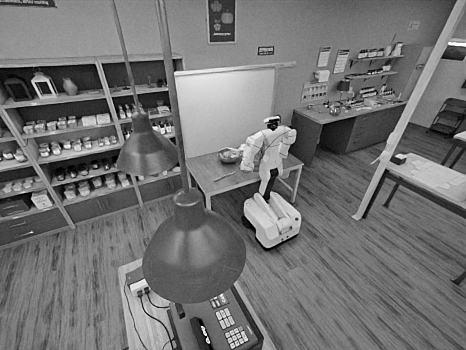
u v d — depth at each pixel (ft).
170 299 1.511
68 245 8.921
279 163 8.093
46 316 6.861
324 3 10.918
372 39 13.669
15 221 8.358
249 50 10.320
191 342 3.260
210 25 8.978
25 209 8.448
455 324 6.870
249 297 7.379
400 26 14.249
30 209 8.574
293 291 7.561
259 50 10.538
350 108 13.551
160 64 8.838
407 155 9.418
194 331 3.206
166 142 2.858
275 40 10.679
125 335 6.465
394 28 14.085
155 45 8.465
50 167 8.840
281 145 8.647
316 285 7.743
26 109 7.631
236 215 10.401
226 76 8.790
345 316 6.957
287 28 10.658
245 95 9.621
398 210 10.814
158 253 1.550
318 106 13.961
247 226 9.541
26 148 7.347
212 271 1.519
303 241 9.251
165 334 3.867
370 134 15.034
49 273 7.968
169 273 1.497
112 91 8.008
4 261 8.346
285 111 13.302
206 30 9.035
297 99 13.267
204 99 8.865
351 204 11.113
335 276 8.019
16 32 6.690
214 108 9.268
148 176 10.416
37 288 7.541
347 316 6.958
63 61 6.824
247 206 9.086
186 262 1.478
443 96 17.630
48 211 8.726
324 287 7.687
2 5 6.314
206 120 9.385
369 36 13.426
